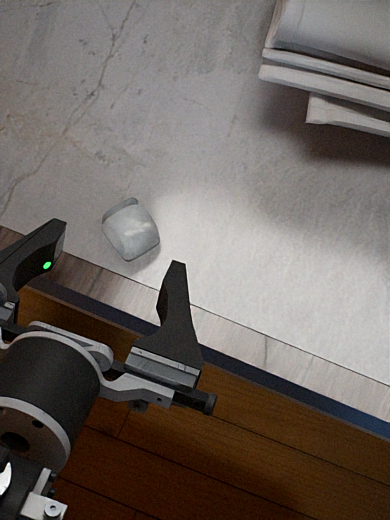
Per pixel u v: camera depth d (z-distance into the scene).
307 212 0.649
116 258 0.638
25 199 0.656
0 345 0.535
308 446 1.379
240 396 1.410
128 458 1.377
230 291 0.627
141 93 0.688
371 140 0.670
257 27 0.710
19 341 0.521
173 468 1.370
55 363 0.505
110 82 0.693
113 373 0.543
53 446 0.491
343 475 1.362
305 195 0.654
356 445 1.379
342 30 0.621
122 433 1.391
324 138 0.671
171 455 1.378
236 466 1.370
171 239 0.643
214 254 0.638
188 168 0.664
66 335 0.524
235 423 1.394
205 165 0.664
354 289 0.627
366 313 0.620
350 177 0.659
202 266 0.635
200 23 0.712
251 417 1.398
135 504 1.351
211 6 0.718
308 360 0.609
